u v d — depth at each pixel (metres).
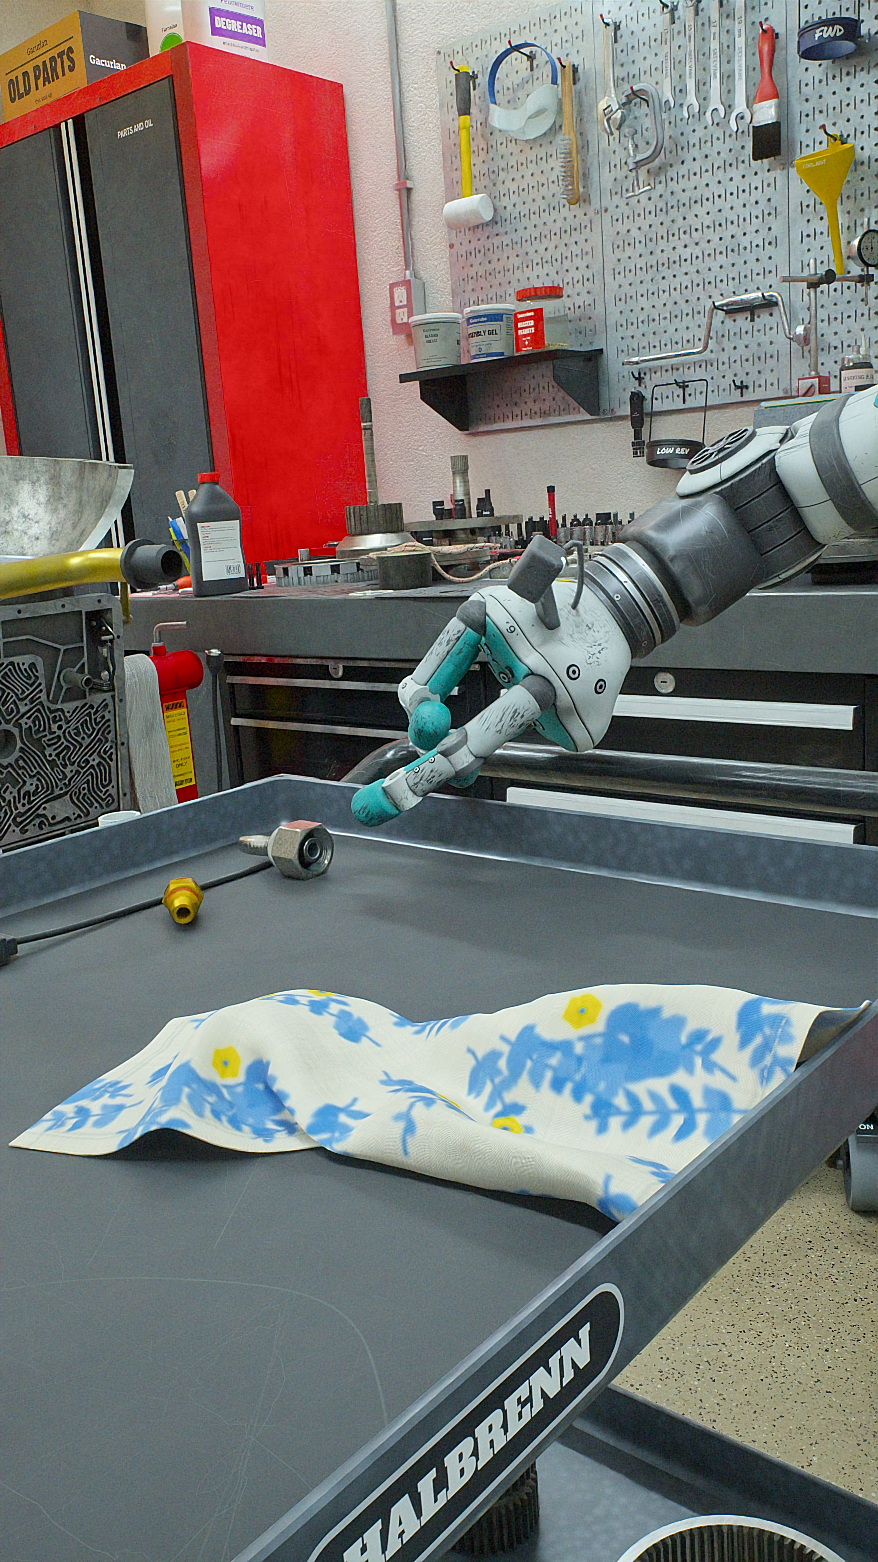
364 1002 0.444
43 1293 0.320
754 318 2.430
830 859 0.557
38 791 2.031
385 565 2.164
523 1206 0.344
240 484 2.822
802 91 2.286
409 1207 0.347
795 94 2.295
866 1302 1.596
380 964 0.532
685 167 2.456
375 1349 0.290
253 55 2.834
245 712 2.386
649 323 2.572
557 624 0.642
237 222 2.755
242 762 2.425
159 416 2.920
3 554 2.150
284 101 2.827
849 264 2.296
